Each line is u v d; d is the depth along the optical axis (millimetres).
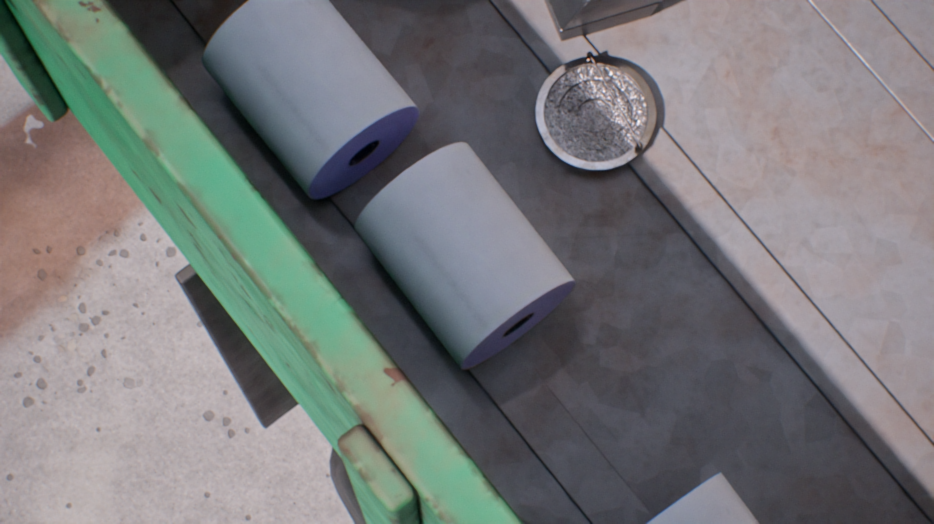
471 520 596
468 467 601
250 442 1438
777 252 897
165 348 1455
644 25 925
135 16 925
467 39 923
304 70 848
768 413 879
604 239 899
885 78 916
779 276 892
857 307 891
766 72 920
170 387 1448
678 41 923
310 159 849
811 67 920
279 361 784
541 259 837
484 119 913
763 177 907
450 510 597
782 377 883
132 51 634
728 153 909
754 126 913
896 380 883
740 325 889
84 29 636
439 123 912
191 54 920
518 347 886
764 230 900
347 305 614
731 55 922
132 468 1433
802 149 910
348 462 607
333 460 1141
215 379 1450
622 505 865
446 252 830
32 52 830
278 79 850
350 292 892
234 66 860
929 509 865
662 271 895
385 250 847
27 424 1440
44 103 881
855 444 875
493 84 917
